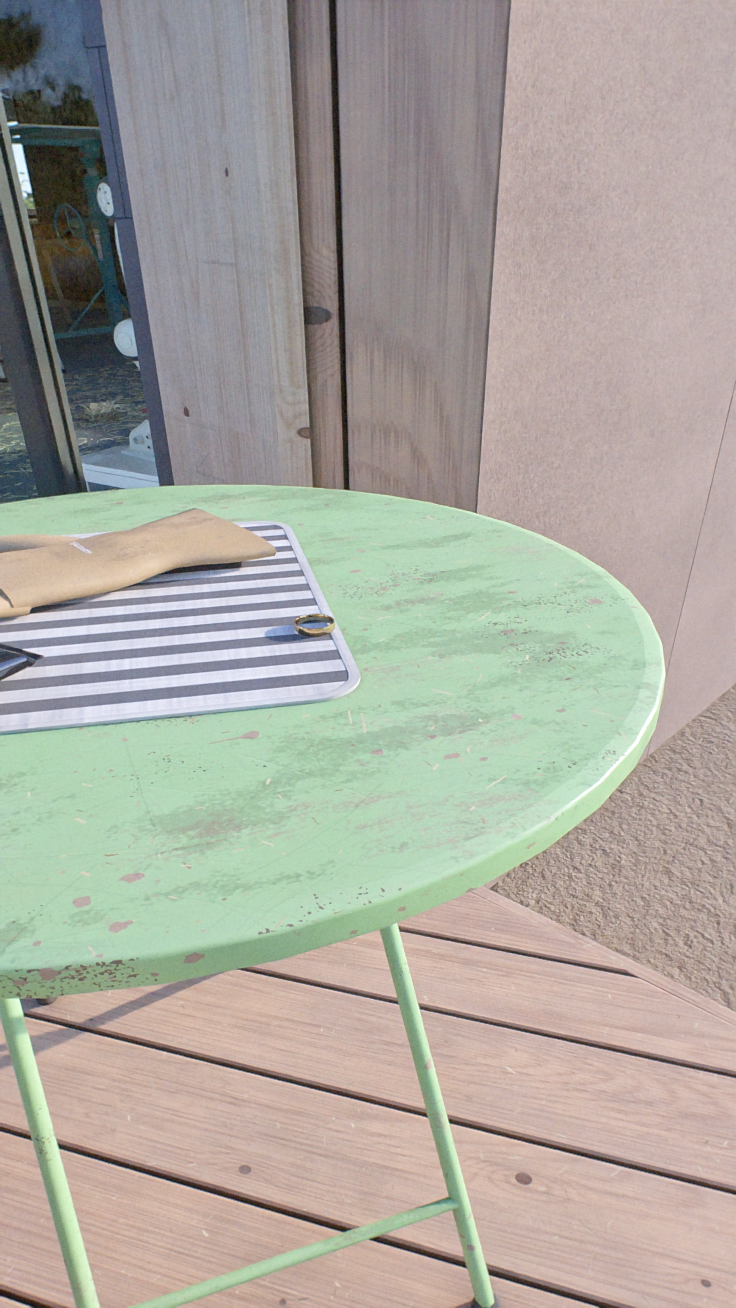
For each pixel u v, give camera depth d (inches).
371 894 12.53
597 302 36.46
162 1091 38.05
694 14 33.16
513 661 18.69
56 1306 30.72
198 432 41.57
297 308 33.16
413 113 28.74
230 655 19.10
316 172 30.62
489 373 33.14
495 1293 30.66
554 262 33.22
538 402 36.35
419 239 30.91
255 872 12.95
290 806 14.36
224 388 38.20
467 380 33.35
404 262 31.48
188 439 42.63
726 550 60.87
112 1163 35.81
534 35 27.64
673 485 49.77
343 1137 35.95
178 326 39.09
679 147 36.12
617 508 45.79
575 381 37.75
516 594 21.88
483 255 30.66
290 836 13.67
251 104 29.59
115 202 43.54
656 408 44.31
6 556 22.67
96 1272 31.61
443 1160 29.66
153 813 14.29
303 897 12.45
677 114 35.05
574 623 20.29
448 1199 29.72
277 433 36.42
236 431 38.87
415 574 23.24
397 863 13.04
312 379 35.03
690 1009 41.18
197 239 35.24
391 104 28.75
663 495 49.34
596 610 20.91
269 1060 39.29
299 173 30.76
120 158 42.25
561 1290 30.83
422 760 15.45
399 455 35.85
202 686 17.89
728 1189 33.85
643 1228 32.47
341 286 33.15
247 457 39.03
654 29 31.81
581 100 30.52
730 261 43.55
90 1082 38.54
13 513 28.95
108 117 41.32
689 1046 39.38
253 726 16.61
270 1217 33.17
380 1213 33.20
